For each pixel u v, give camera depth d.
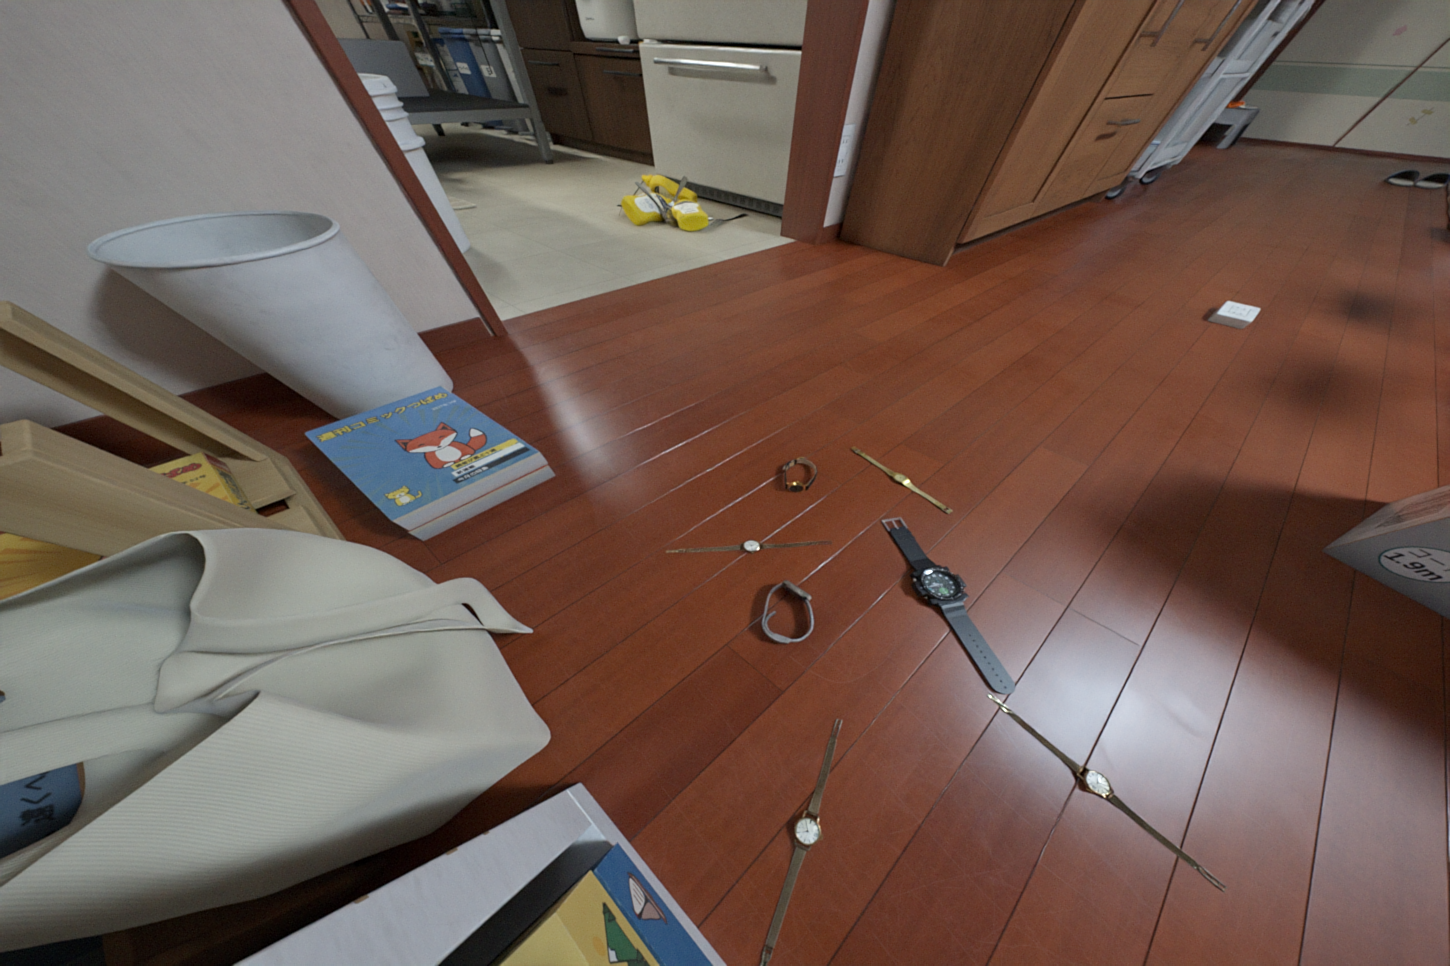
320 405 0.596
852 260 1.165
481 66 2.203
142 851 0.154
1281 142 3.059
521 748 0.310
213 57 0.429
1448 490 0.506
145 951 0.182
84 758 0.205
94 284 0.480
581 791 0.321
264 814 0.174
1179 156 1.838
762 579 0.465
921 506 0.546
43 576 0.372
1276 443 0.658
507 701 0.306
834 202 1.180
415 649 0.297
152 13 0.394
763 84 1.117
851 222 1.224
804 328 0.878
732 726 0.365
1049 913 0.291
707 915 0.286
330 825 0.195
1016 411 0.697
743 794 0.332
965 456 0.616
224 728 0.166
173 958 0.184
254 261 0.414
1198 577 0.483
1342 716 0.385
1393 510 0.532
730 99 1.199
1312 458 0.635
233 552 0.249
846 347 0.828
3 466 0.224
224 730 0.166
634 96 1.696
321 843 0.202
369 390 0.575
